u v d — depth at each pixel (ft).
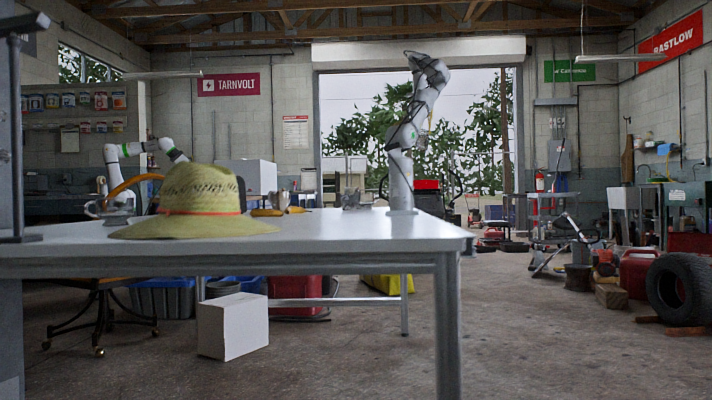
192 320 10.335
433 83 6.536
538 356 7.625
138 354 8.158
